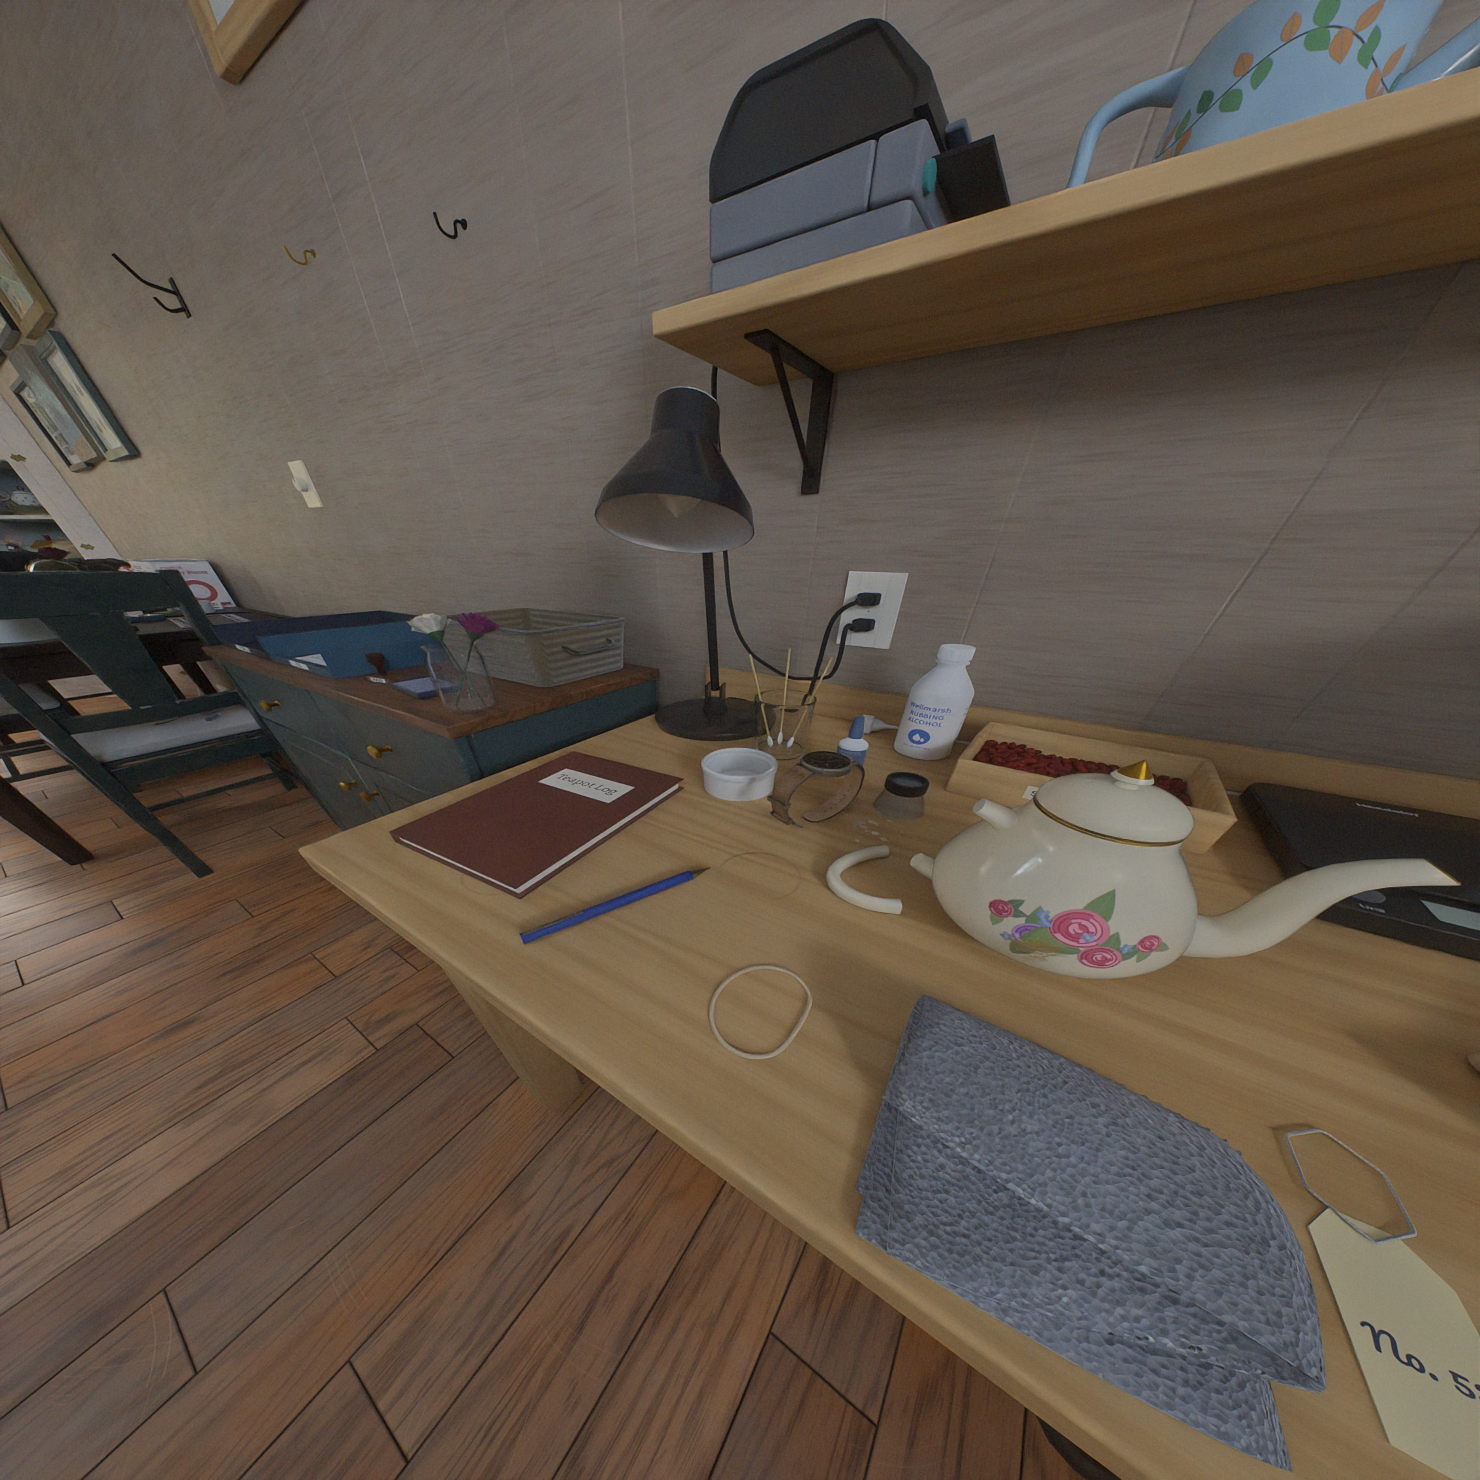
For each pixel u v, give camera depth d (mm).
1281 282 316
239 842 1466
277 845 1452
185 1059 848
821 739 613
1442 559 356
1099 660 501
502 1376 526
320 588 1398
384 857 377
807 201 322
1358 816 395
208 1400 511
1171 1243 148
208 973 1018
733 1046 236
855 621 580
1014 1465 477
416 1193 675
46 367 1515
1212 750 478
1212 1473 128
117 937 1110
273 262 805
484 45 492
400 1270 603
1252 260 292
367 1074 826
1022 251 284
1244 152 224
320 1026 908
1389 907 301
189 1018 922
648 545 453
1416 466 340
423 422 823
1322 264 295
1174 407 383
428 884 348
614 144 480
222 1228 639
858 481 528
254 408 1071
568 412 668
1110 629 482
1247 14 227
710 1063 228
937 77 357
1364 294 316
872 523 543
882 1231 169
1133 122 326
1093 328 383
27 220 1144
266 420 1072
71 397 1567
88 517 2294
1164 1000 261
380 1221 647
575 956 287
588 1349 544
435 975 1016
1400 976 277
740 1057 231
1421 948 296
